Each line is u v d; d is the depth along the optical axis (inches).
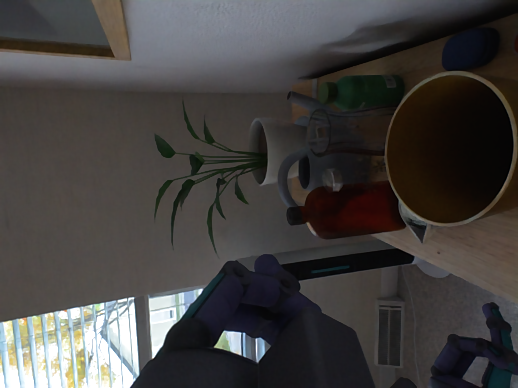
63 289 54.89
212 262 61.45
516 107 11.29
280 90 54.39
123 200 54.97
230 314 4.18
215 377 3.11
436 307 65.20
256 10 16.63
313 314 2.88
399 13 18.20
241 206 61.13
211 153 57.75
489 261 19.19
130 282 57.73
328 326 2.86
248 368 3.35
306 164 29.58
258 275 5.03
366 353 75.99
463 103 15.70
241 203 61.03
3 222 50.90
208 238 60.38
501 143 16.97
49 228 52.69
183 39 21.73
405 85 23.74
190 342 3.47
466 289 58.85
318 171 27.08
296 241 65.86
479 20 20.71
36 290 53.82
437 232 22.18
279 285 5.15
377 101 23.50
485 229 19.20
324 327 2.81
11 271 52.37
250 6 16.07
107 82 42.26
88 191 53.26
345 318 72.69
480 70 18.82
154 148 54.89
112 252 55.97
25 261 52.63
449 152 16.95
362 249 57.90
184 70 33.36
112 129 52.64
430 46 21.68
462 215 14.52
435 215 14.86
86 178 52.84
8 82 43.73
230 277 4.60
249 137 38.13
